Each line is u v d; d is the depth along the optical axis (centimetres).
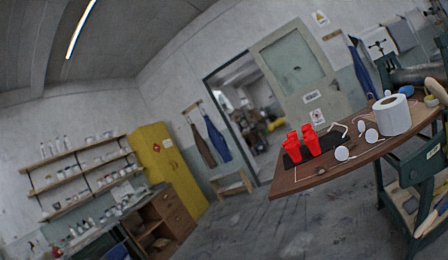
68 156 159.9
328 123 184.1
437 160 18.0
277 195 52.9
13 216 57.9
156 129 265.7
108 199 188.0
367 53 135.6
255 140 639.5
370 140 41.5
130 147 257.0
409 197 48.8
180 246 187.5
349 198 116.6
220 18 219.8
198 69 258.2
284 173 65.6
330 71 163.0
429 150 20.4
